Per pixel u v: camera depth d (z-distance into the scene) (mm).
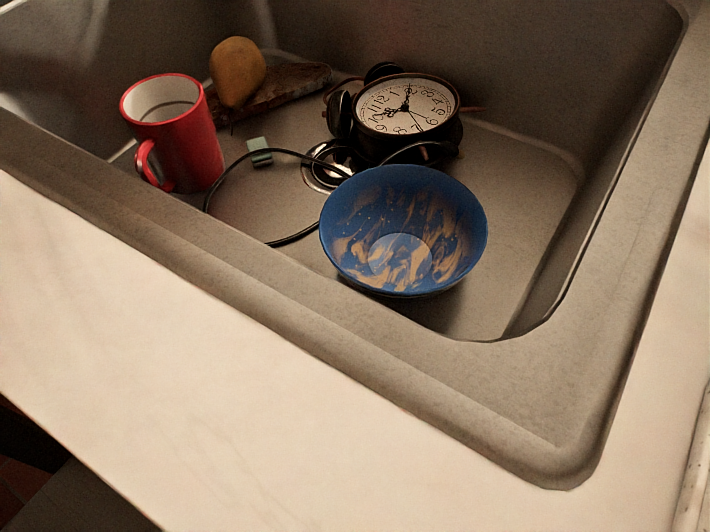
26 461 776
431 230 462
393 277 442
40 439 780
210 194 514
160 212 274
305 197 511
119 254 261
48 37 455
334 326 228
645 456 193
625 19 419
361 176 448
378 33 562
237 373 220
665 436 197
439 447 198
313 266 460
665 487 186
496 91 530
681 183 270
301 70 615
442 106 519
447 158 536
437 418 201
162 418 209
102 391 217
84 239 268
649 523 180
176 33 568
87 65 495
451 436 200
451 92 521
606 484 188
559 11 443
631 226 256
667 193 266
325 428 204
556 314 228
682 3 379
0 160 303
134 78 545
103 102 525
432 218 464
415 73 547
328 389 214
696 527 167
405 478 192
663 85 322
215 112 575
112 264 258
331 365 220
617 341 217
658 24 399
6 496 1049
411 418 205
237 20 631
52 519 803
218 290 242
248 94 561
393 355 219
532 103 517
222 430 205
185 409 211
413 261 451
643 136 295
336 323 230
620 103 452
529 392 207
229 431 205
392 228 471
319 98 606
